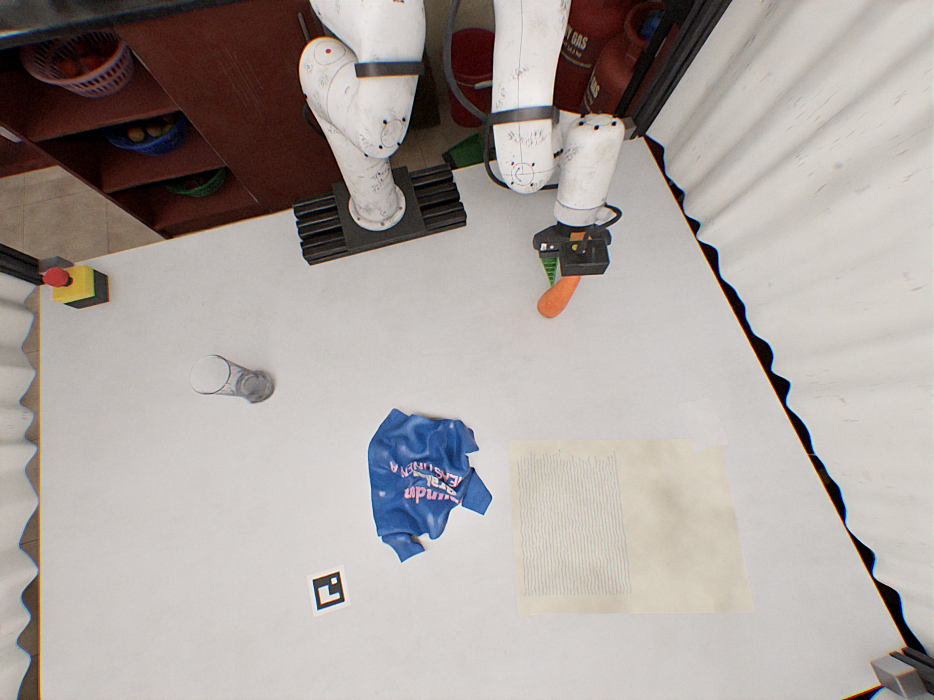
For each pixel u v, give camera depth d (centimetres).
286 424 68.7
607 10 134.4
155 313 74.4
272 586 61.8
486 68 167.7
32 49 104.6
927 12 40.9
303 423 68.8
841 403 60.1
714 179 71.2
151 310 74.6
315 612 60.8
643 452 67.3
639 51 120.4
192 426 68.6
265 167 135.3
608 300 75.1
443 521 60.9
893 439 55.3
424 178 77.9
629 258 77.5
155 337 73.1
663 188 81.9
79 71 109.4
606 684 58.3
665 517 64.5
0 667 55.8
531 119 39.3
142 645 59.7
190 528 64.2
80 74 106.0
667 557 62.8
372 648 59.6
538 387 70.5
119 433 68.3
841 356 58.6
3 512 60.2
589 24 137.8
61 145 116.5
